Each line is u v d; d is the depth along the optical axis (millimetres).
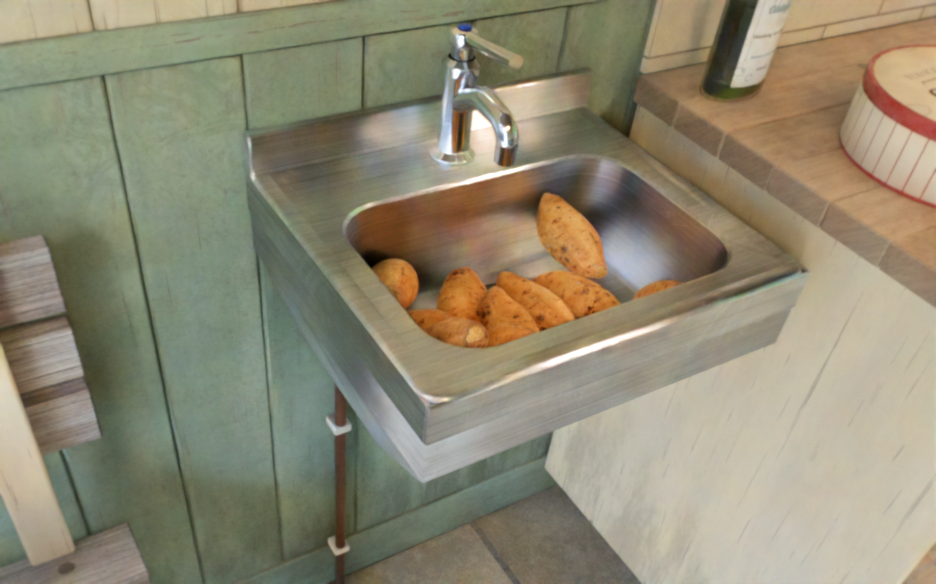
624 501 1396
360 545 1451
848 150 951
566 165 962
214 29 767
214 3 759
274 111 856
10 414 812
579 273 928
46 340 811
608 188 980
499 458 1513
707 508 1220
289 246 832
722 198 1020
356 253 796
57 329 813
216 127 836
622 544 1440
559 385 736
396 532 1483
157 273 908
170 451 1089
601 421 1382
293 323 1054
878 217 868
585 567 1545
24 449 846
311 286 812
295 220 822
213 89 809
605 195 985
